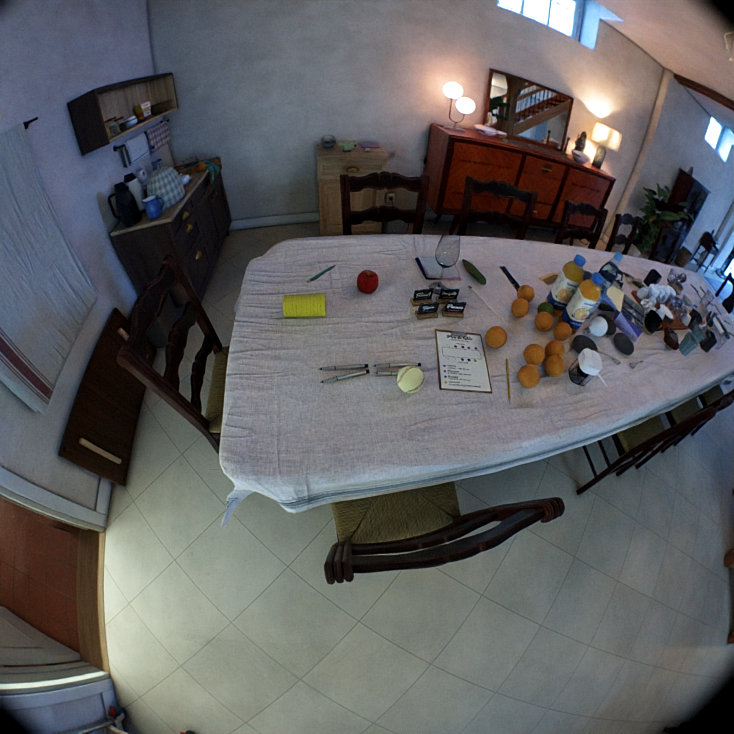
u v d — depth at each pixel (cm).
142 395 159.5
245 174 235.8
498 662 78.4
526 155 198.2
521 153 195.9
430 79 181.1
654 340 98.1
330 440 72.3
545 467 139.7
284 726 59.2
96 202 120.6
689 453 130.8
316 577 109.5
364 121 211.0
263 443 70.2
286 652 85.9
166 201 145.0
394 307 102.0
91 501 105.6
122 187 122.3
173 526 117.4
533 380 78.1
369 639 91.6
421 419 76.6
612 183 206.9
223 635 87.5
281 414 76.7
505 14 122.4
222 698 65.3
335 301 103.2
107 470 116.5
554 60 149.2
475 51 156.7
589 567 101.2
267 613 97.2
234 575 106.9
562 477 135.2
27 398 72.3
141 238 144.9
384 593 105.4
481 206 238.6
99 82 87.9
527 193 142.5
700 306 110.0
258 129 204.8
